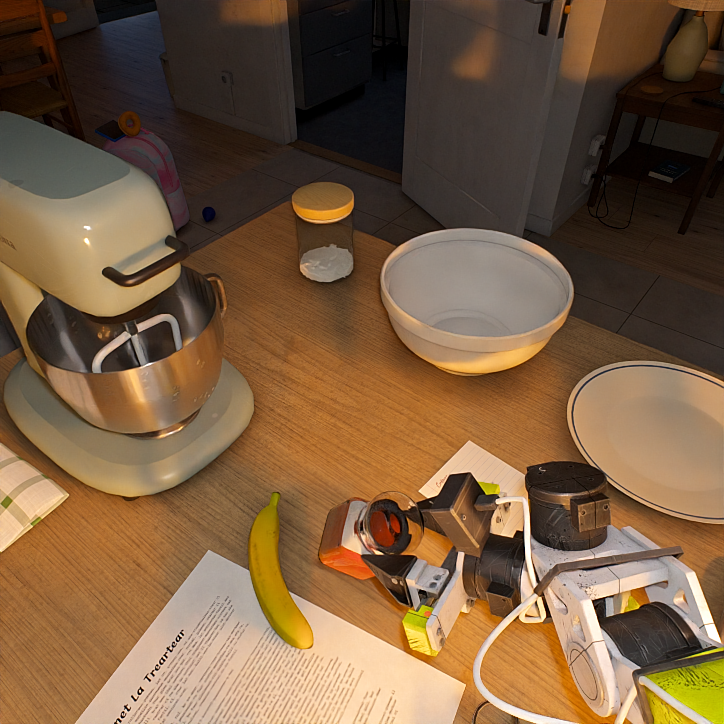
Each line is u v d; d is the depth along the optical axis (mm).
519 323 889
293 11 3459
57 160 571
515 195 2356
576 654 382
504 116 2285
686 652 357
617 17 2355
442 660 568
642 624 375
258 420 792
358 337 915
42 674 564
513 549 473
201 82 3822
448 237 908
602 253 2734
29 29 2973
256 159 3500
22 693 552
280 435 772
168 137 3737
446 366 783
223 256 1084
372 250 1095
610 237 2834
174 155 3545
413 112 2840
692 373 821
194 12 3528
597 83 2496
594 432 758
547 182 2712
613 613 418
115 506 696
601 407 791
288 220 1177
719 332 2319
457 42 2402
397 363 871
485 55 2277
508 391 827
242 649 577
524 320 885
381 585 623
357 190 3209
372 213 3026
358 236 1131
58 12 2977
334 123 3879
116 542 662
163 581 628
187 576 632
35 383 796
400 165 3420
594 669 362
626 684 353
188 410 675
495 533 541
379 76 4537
